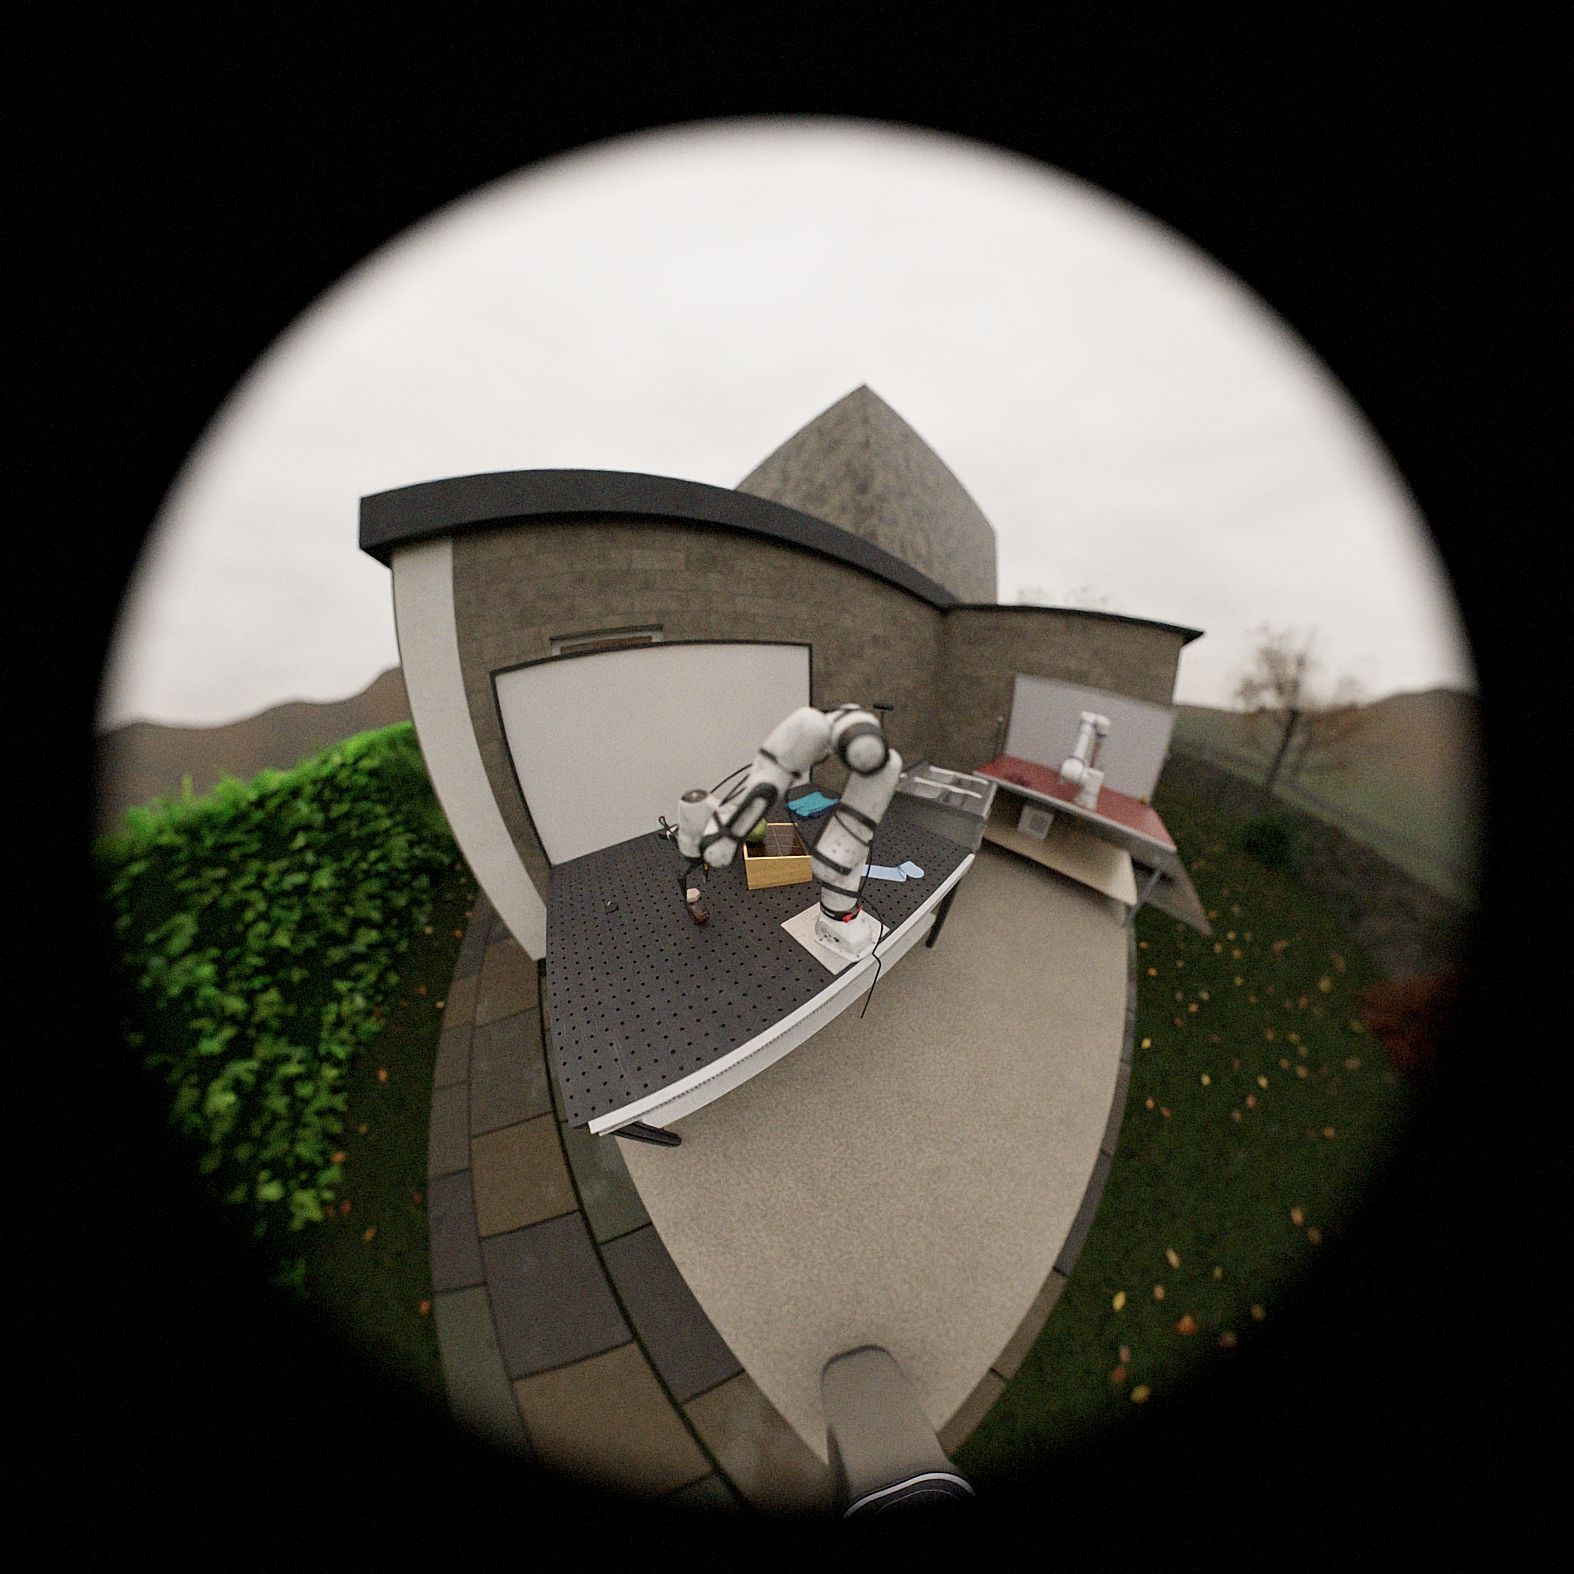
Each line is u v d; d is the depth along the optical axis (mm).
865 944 840
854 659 2373
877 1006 1355
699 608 1457
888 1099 895
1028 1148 518
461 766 930
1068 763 1707
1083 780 1588
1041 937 1570
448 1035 837
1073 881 2029
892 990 1435
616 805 1406
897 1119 804
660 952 852
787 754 574
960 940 1695
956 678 3274
